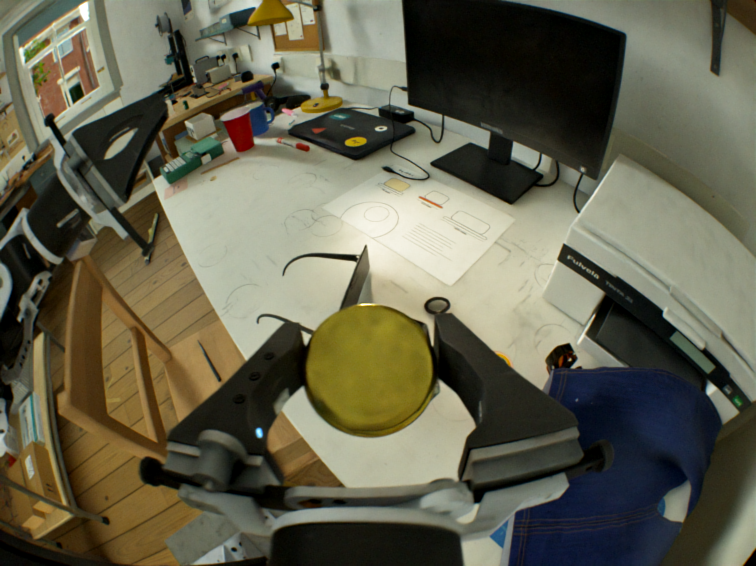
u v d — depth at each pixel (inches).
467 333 5.65
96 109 73.27
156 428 18.32
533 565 7.80
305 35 39.59
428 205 23.45
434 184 25.26
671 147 15.14
